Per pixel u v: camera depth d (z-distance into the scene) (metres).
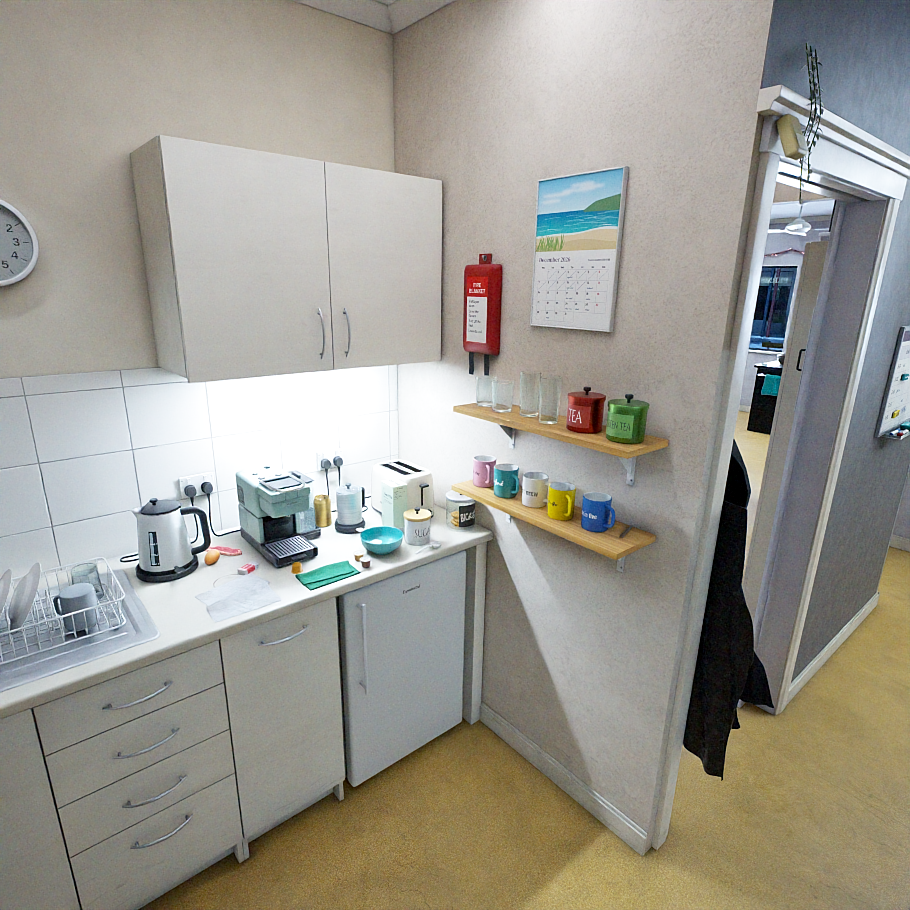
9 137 1.492
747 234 1.330
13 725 1.286
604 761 1.927
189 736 1.573
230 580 1.769
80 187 1.612
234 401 2.028
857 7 1.419
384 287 1.954
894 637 3.054
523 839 1.905
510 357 1.927
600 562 1.788
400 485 2.051
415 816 1.981
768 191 1.309
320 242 1.771
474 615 2.242
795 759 2.249
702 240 1.372
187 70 1.710
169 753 1.546
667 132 1.390
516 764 2.203
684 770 2.189
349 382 2.310
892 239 2.015
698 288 1.400
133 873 1.561
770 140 1.256
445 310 2.140
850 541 2.650
